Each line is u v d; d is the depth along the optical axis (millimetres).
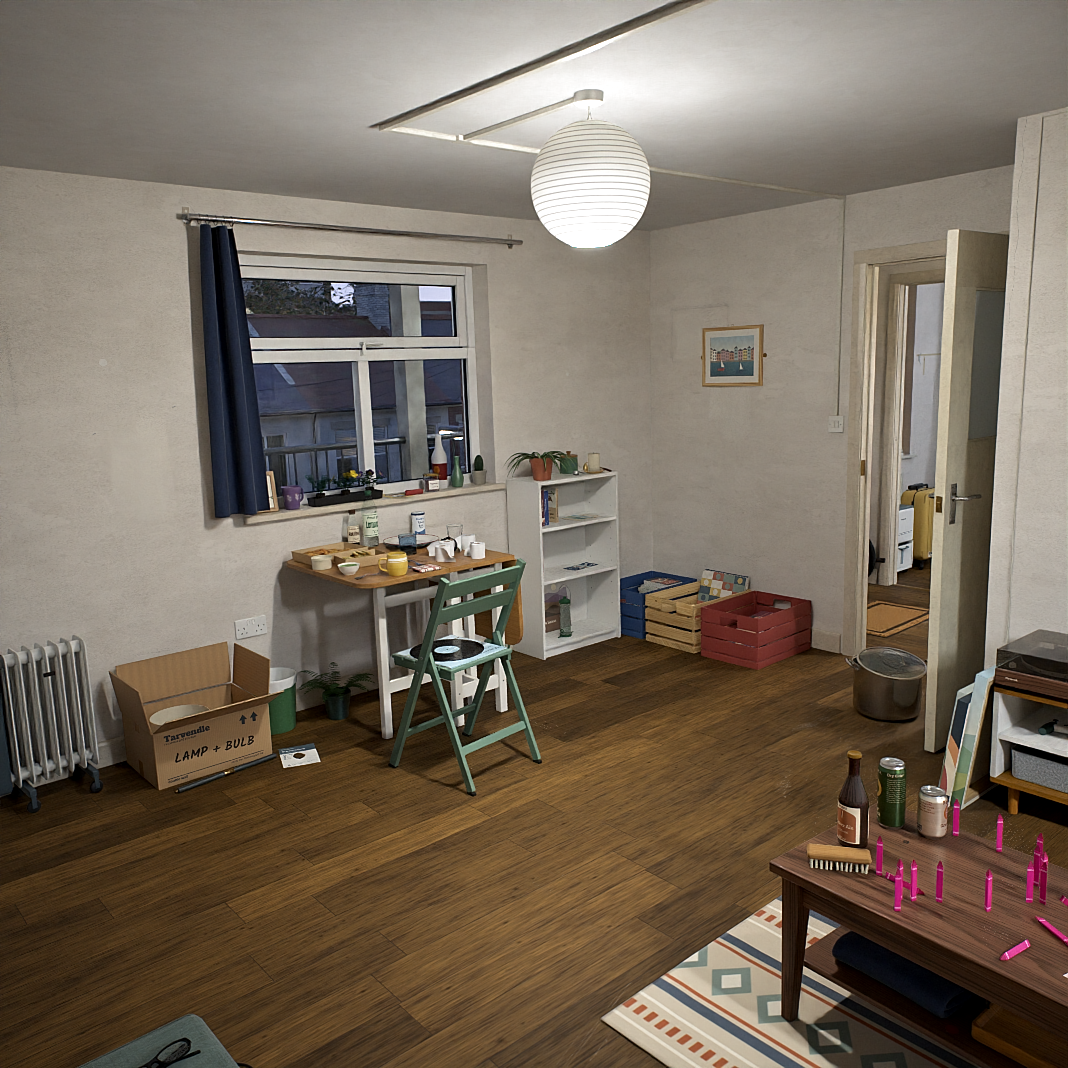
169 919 2807
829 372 4878
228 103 2730
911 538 6793
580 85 2657
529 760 3818
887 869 2188
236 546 4193
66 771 3826
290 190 4038
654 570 6012
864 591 4959
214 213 3969
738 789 3504
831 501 4974
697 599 5640
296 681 4243
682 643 5198
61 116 2831
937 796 2293
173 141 3152
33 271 3562
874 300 4697
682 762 3751
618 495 5741
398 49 2313
